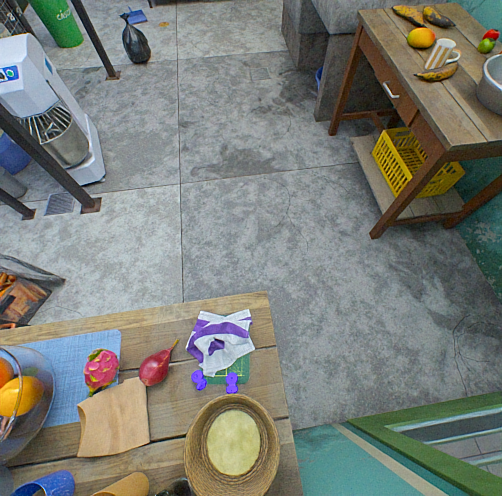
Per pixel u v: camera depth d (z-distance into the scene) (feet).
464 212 5.243
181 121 7.436
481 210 5.150
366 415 4.206
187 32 9.692
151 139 7.102
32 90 4.734
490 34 4.182
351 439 3.211
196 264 5.412
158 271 5.341
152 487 1.857
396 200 4.589
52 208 6.051
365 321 4.883
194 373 2.116
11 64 4.412
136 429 1.962
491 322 4.876
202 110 7.655
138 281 5.242
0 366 1.879
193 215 5.968
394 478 2.025
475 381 4.429
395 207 4.648
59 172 4.988
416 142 5.838
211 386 2.147
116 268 5.371
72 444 1.970
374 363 4.556
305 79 8.347
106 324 2.374
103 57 7.862
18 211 5.711
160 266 5.392
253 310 2.432
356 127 7.316
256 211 6.018
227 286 5.195
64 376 2.174
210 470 1.888
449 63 4.046
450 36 4.411
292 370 4.505
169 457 1.935
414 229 5.797
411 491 1.803
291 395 4.333
